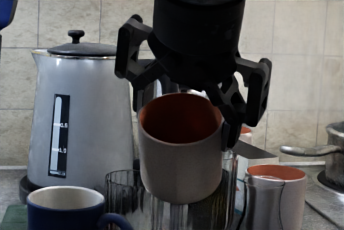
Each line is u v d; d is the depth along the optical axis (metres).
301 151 0.958
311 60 1.211
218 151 0.635
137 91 0.651
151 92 0.662
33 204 0.659
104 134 0.915
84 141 0.906
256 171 0.913
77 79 0.899
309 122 1.233
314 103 1.228
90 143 0.908
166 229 0.884
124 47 0.618
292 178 0.910
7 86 1.095
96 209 0.666
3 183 1.040
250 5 1.165
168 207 0.972
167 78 0.937
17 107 1.105
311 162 1.248
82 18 1.103
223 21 0.540
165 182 0.637
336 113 1.242
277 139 1.224
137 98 0.651
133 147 0.973
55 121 0.908
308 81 1.217
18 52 1.089
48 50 0.916
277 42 1.189
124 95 0.939
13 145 1.116
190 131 0.696
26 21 1.083
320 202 1.005
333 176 1.072
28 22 1.084
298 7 1.186
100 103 0.909
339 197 1.033
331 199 1.022
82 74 0.899
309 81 1.217
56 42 1.100
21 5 1.076
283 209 0.849
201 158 0.621
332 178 1.074
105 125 0.915
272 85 1.202
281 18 1.182
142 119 0.653
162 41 0.565
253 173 0.910
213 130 0.674
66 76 0.901
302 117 1.228
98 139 0.912
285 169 0.915
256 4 1.167
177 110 0.680
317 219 0.947
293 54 1.200
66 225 0.651
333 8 1.202
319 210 0.971
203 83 0.595
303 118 1.228
